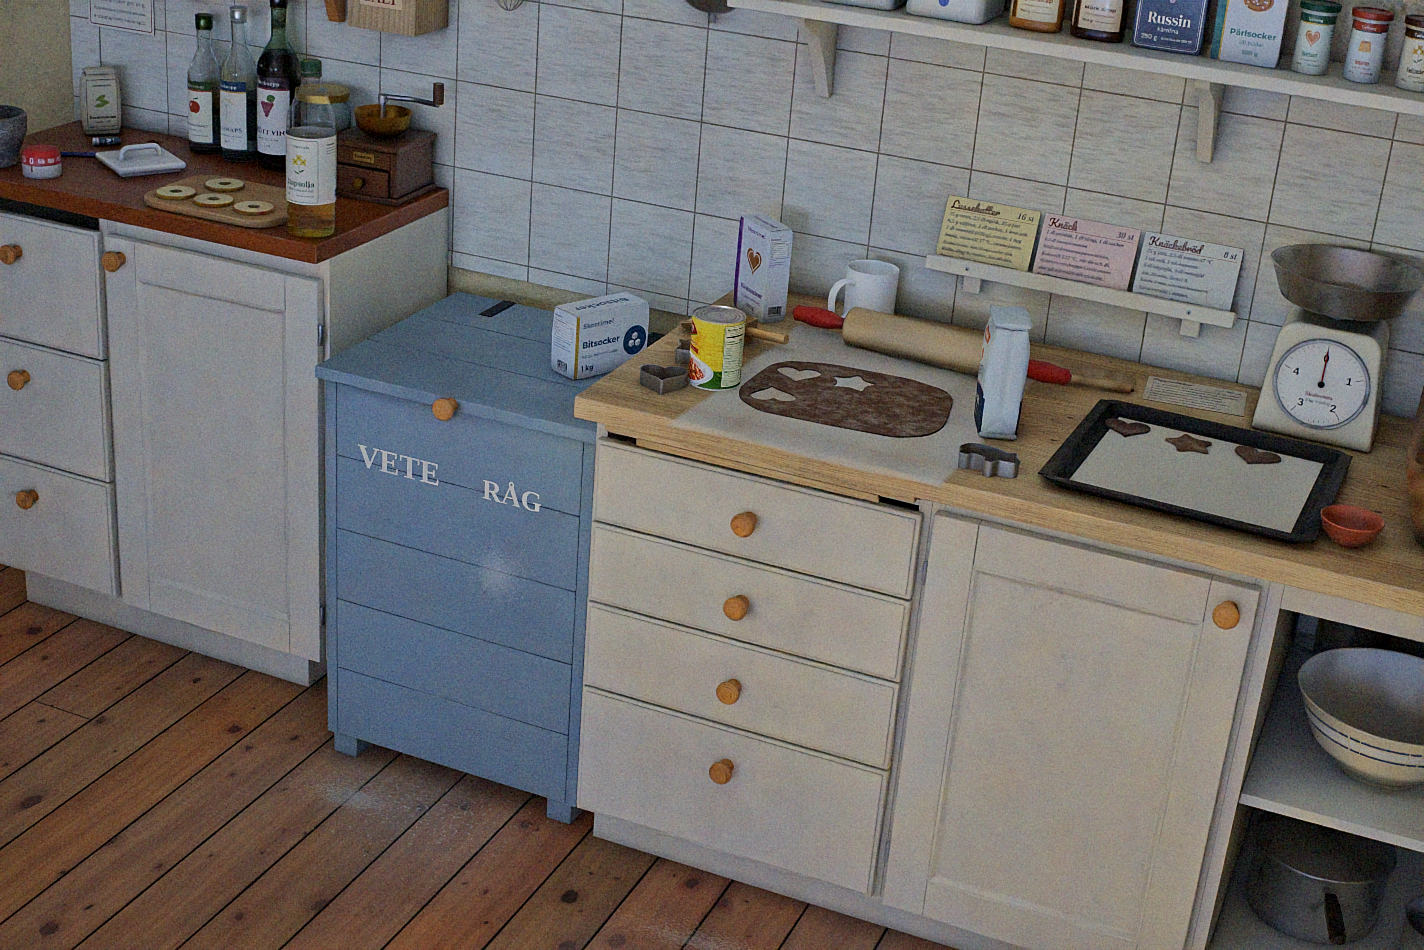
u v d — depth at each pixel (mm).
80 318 3321
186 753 3269
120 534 3457
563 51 3230
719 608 2787
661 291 3312
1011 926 2778
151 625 3602
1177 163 2895
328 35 3398
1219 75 2638
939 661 2675
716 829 2925
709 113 3165
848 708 2759
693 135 3190
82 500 3466
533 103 3285
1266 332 2929
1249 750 2578
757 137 3147
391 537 3100
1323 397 2734
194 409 3299
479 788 3243
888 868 2826
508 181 3356
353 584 3164
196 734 3326
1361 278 2802
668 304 3316
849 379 2854
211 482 3339
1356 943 2821
